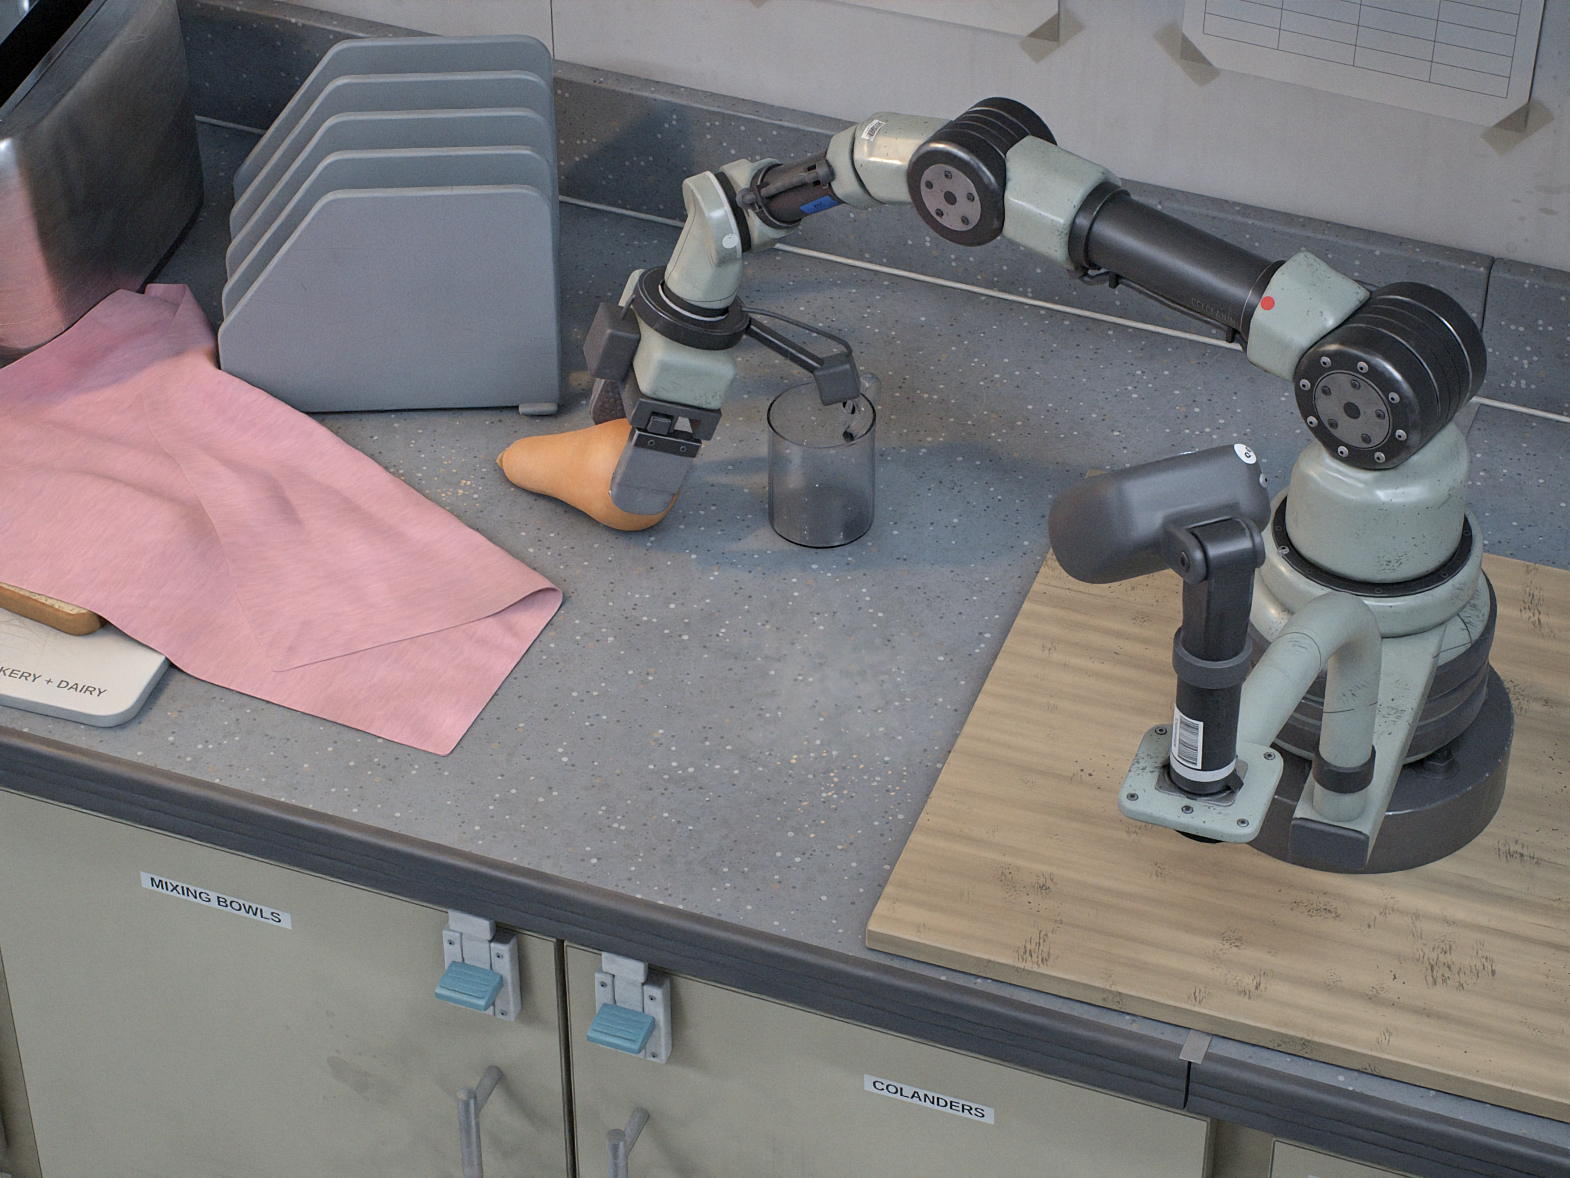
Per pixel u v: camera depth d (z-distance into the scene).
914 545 2.472
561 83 2.690
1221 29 2.503
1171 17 2.513
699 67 2.672
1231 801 1.798
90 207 2.558
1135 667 2.358
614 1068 2.371
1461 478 2.128
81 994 2.516
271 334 2.522
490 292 2.509
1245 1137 2.238
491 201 2.464
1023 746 2.307
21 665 2.376
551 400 2.565
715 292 2.377
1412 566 2.141
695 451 2.409
